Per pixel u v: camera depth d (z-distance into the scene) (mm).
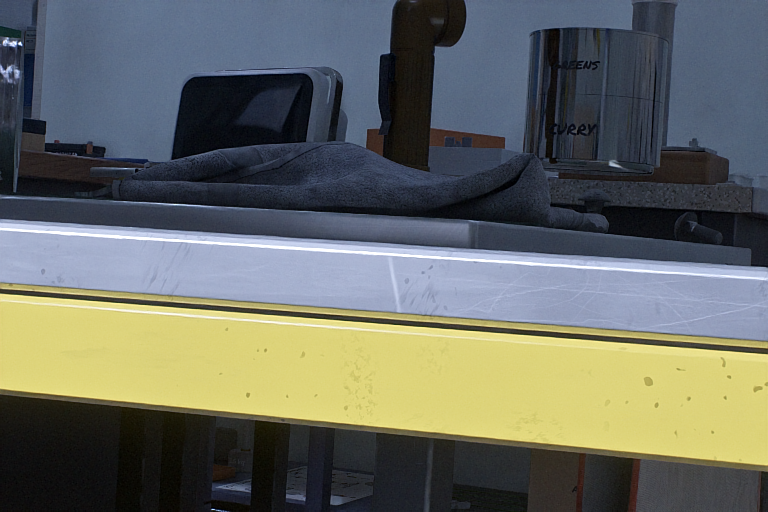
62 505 1740
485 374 331
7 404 1642
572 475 2957
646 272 319
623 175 1388
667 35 1559
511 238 852
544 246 902
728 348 327
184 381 351
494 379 330
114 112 4042
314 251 341
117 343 356
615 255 1033
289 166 1011
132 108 4016
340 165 1007
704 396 317
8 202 934
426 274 333
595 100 1292
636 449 321
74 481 1758
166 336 353
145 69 4000
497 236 832
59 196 982
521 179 953
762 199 1456
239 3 3877
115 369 356
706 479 1077
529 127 1335
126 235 355
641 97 1301
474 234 802
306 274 341
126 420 1662
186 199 946
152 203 889
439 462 846
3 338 365
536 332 343
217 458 3674
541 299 326
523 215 951
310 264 341
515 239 858
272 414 345
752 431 314
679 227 1383
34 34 5687
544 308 326
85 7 4091
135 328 355
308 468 3120
